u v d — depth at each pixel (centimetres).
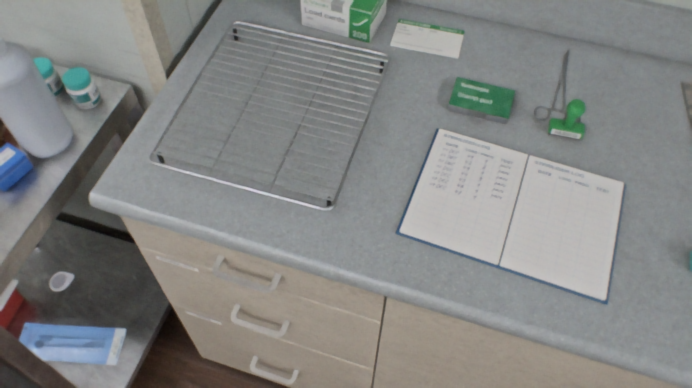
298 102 103.5
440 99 104.1
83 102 105.8
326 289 96.9
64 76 103.6
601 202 91.5
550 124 98.6
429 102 103.7
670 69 108.5
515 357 94.5
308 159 96.6
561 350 87.3
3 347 97.9
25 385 145.4
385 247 87.7
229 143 98.4
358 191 93.2
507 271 85.6
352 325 105.8
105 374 147.0
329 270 86.1
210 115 101.7
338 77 106.9
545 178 93.9
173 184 93.8
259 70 103.9
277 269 96.7
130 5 97.6
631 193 93.3
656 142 99.0
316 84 102.3
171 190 93.1
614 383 90.5
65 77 103.5
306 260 86.6
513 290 84.0
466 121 101.3
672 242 88.5
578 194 92.3
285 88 105.3
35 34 112.7
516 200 92.2
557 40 112.6
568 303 83.0
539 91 105.3
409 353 107.8
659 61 109.6
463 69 108.2
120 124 111.1
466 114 102.1
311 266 86.7
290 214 90.8
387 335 104.3
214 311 124.4
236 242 88.6
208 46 111.1
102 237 168.4
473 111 100.4
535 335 81.3
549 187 93.0
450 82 106.4
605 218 89.9
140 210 91.2
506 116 99.8
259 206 91.6
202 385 165.4
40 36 112.7
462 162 95.6
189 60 109.1
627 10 104.6
